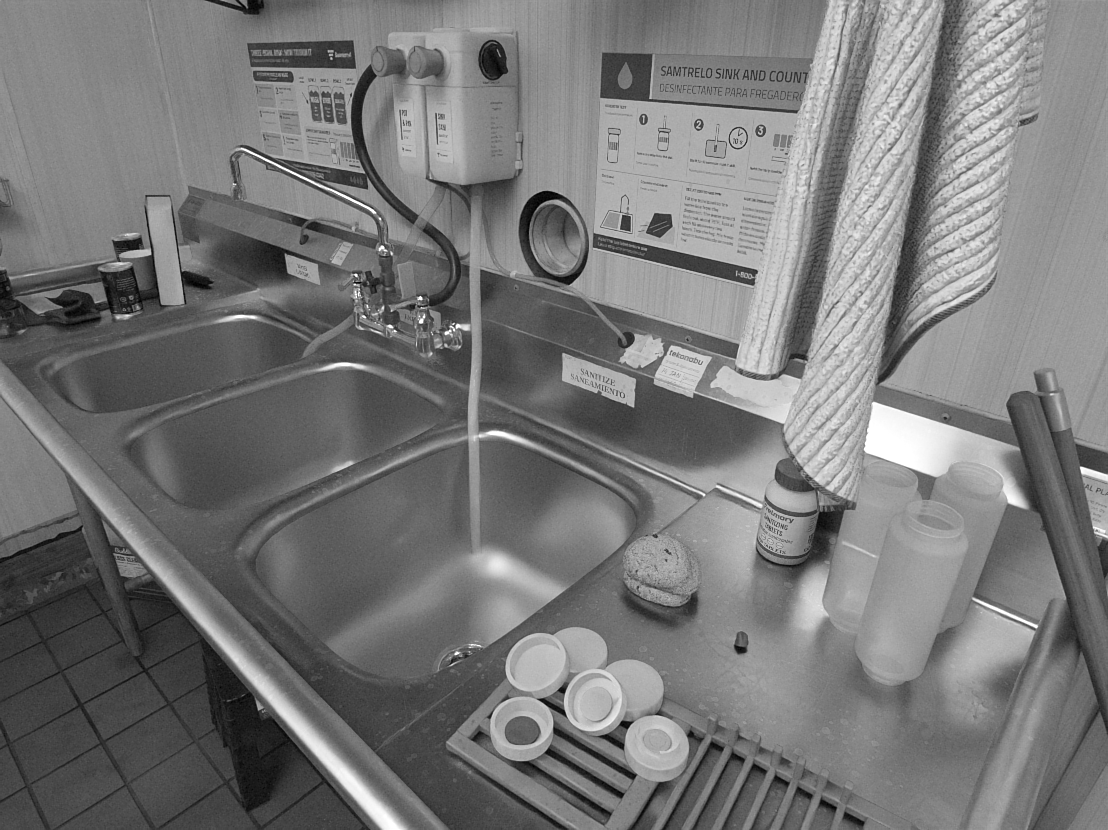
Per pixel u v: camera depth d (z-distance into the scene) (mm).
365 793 541
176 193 2051
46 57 1722
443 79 1025
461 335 1311
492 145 1088
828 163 449
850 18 411
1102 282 676
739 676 713
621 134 991
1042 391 672
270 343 1760
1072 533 666
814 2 767
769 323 484
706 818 577
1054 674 655
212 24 1657
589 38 976
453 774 610
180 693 1776
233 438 1384
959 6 399
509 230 1208
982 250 416
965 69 395
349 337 1592
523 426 1232
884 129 393
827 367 451
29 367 1423
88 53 1784
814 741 645
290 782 1564
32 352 1494
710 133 901
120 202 1949
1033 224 699
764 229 894
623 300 1090
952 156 411
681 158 940
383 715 690
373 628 1166
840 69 422
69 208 1863
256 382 1393
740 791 599
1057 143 664
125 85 1868
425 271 1383
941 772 617
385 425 1503
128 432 1203
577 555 1201
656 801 590
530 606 1237
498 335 1243
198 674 1831
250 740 1454
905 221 429
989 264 419
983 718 669
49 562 2097
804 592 827
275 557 992
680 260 995
